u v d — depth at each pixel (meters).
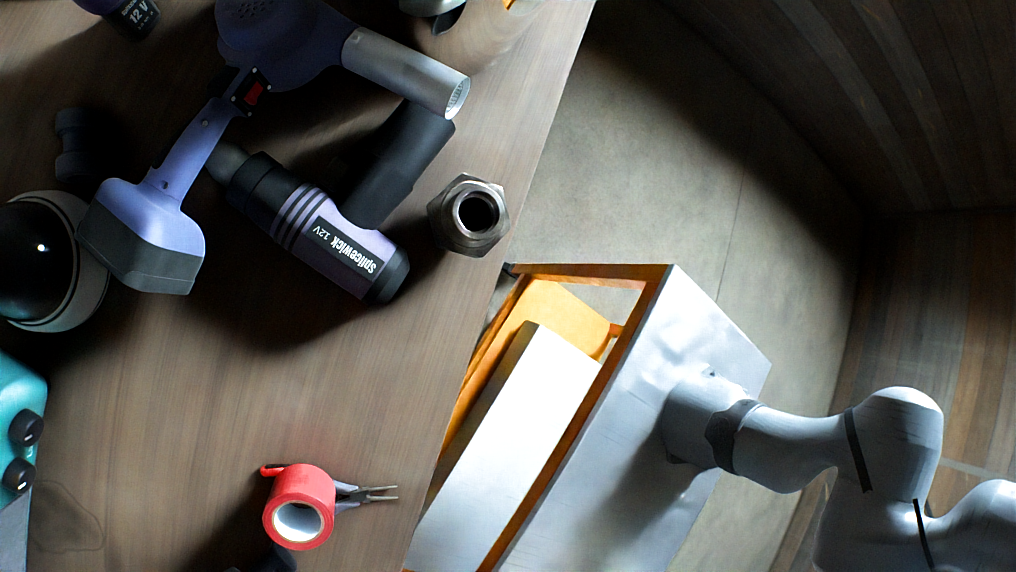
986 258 1.612
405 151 0.284
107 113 0.226
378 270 0.278
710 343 0.647
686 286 0.615
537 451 1.034
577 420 0.584
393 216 0.333
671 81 1.592
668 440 0.600
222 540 0.275
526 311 1.113
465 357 0.364
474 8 0.234
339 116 0.309
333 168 0.280
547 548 0.535
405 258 0.298
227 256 0.279
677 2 1.535
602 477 0.567
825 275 2.210
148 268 0.190
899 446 0.300
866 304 2.340
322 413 0.314
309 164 0.302
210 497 0.272
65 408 0.218
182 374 0.265
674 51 1.600
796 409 2.142
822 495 2.156
